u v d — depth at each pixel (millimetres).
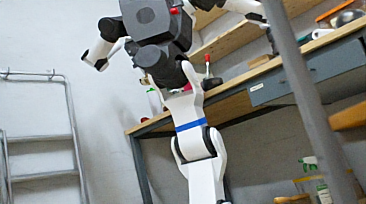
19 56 2267
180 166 1608
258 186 2502
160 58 1446
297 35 2271
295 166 2285
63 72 2387
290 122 2311
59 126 2237
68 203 2095
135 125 2531
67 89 2295
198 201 1467
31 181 2032
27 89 2216
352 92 1766
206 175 1527
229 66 2698
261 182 2483
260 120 2487
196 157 1598
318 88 1533
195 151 1572
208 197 1463
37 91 2245
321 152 516
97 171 2260
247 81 1674
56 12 2529
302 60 556
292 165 2301
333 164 509
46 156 2127
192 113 1601
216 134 1583
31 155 2084
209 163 1556
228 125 2616
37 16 2438
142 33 1601
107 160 2323
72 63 2448
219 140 1592
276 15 576
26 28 2363
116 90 2555
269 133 2432
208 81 1897
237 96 1941
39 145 2129
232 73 2676
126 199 2293
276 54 2069
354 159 1524
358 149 1496
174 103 1632
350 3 1466
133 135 2392
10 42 2269
